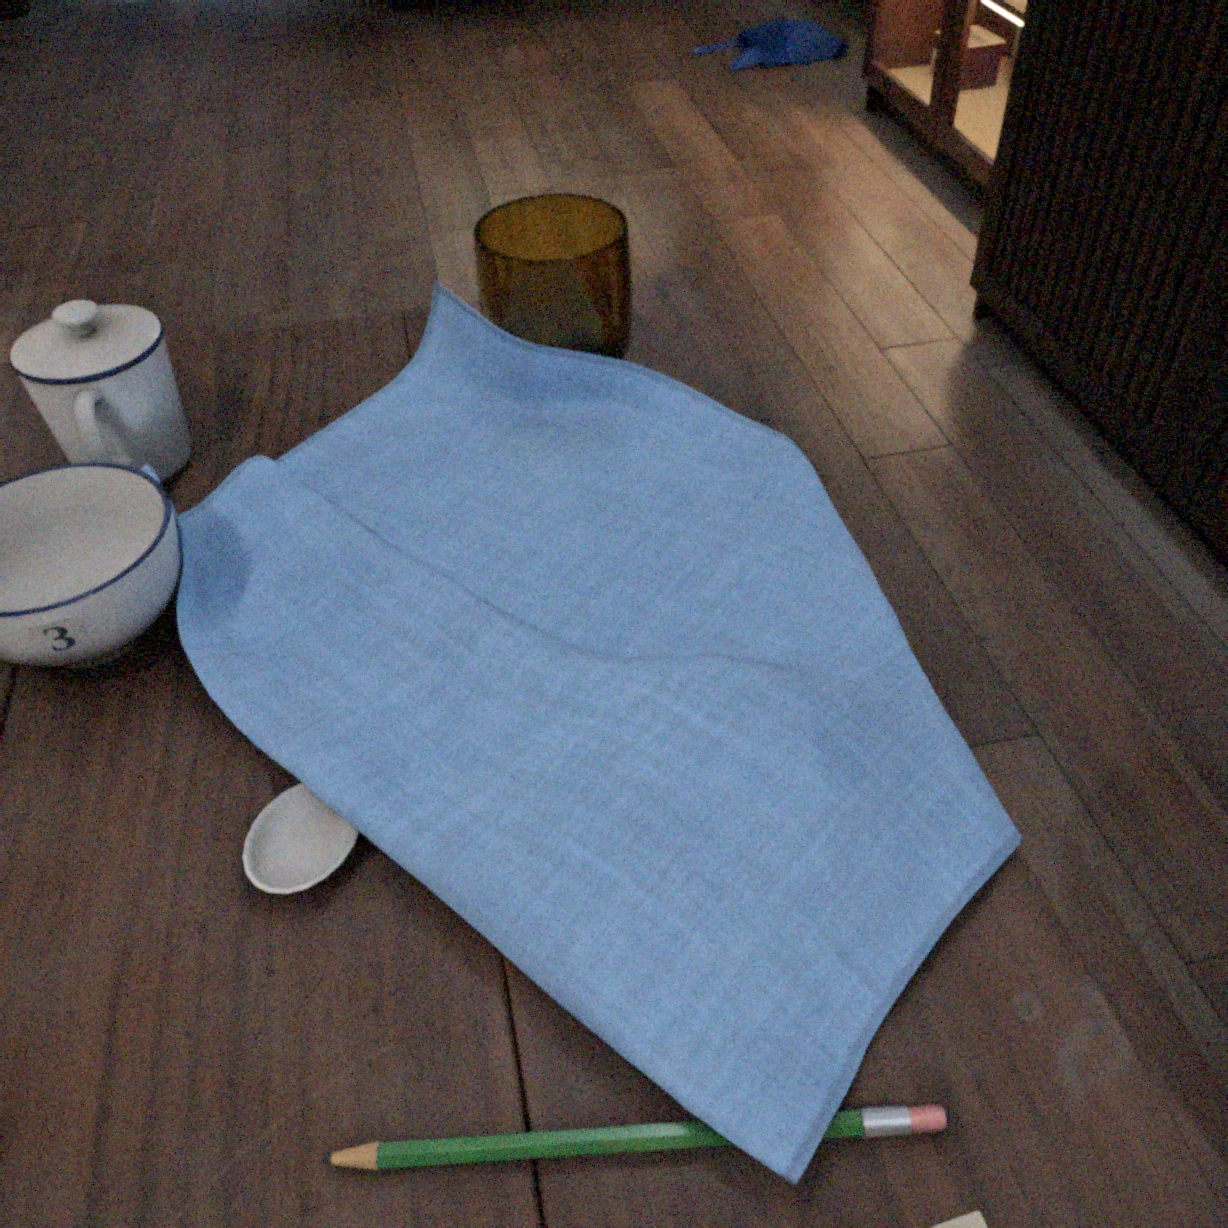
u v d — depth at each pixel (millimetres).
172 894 378
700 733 363
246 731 419
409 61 3254
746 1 3556
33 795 410
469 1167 310
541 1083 326
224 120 2965
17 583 470
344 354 630
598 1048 333
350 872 381
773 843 339
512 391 578
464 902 349
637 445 553
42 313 2225
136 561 420
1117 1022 333
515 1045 345
